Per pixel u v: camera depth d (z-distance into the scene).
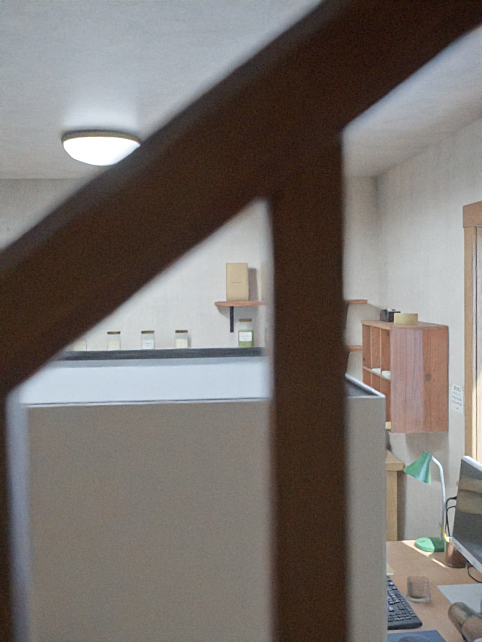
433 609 2.569
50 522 1.356
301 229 0.282
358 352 4.545
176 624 1.381
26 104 2.574
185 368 2.500
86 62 2.100
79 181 4.383
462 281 3.129
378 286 4.530
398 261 4.084
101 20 1.769
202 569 1.380
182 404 1.363
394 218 4.148
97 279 0.265
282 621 0.289
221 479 1.375
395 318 3.442
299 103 0.267
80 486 1.357
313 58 0.267
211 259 4.457
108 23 1.790
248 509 1.381
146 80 2.295
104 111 2.696
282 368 0.284
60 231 0.264
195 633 1.384
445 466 3.384
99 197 0.264
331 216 0.283
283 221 0.282
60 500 1.356
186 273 4.451
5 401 0.279
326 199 0.283
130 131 3.054
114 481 1.361
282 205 0.282
